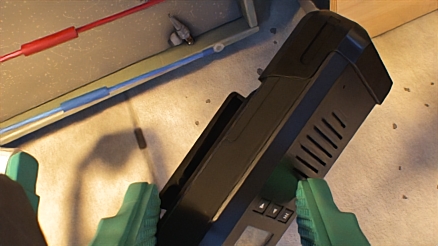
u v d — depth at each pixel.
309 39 0.190
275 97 0.191
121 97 0.613
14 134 0.539
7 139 0.540
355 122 0.218
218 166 0.194
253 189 0.188
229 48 0.617
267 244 0.219
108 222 0.173
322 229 0.166
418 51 0.554
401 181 0.479
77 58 0.519
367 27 0.551
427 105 0.517
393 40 0.570
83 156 0.577
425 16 0.578
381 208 0.470
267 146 0.186
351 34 0.184
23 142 0.608
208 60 0.614
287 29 0.613
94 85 0.550
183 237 0.192
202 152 0.225
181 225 0.194
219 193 0.190
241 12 0.555
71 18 0.480
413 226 0.454
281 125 0.186
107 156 0.570
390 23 0.560
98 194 0.545
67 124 0.608
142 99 0.604
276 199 0.203
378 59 0.198
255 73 0.587
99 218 0.529
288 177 0.200
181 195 0.206
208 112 0.572
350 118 0.213
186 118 0.574
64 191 0.557
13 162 0.407
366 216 0.469
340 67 0.186
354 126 0.220
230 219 0.189
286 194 0.207
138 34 0.524
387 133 0.509
